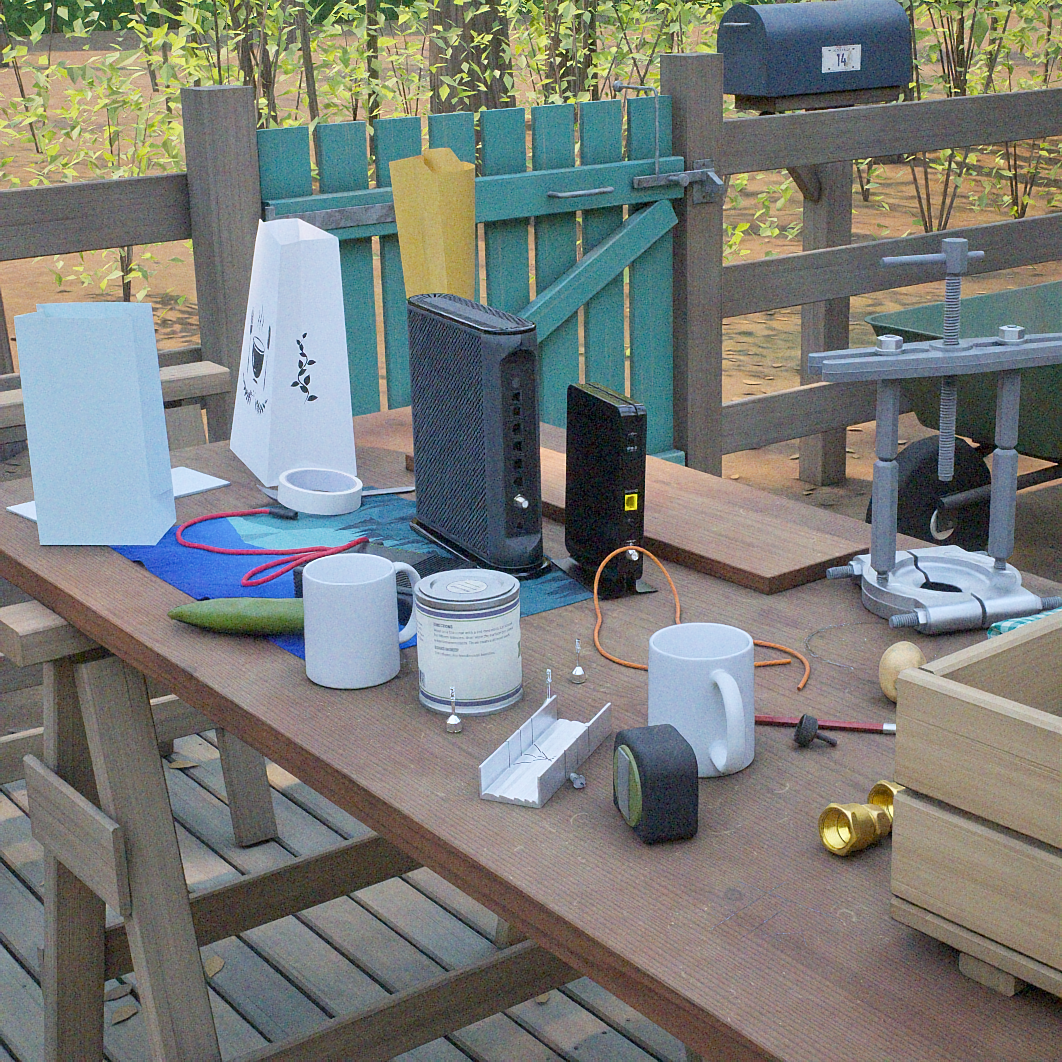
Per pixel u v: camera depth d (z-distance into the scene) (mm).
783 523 1934
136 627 1740
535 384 1802
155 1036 1915
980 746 1065
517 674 1534
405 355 3651
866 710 1507
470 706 1513
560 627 1710
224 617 1697
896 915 1146
